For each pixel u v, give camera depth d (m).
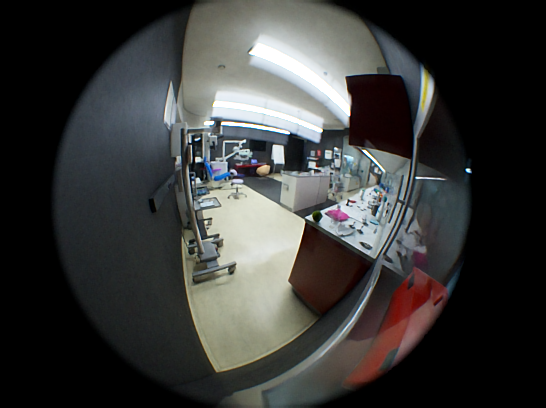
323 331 0.233
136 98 0.241
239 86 2.078
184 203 1.895
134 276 0.246
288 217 2.672
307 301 0.896
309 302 0.847
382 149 0.323
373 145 0.357
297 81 1.712
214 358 0.345
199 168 5.051
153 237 0.590
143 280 0.298
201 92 2.093
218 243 1.660
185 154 0.864
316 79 1.092
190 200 1.025
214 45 0.615
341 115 2.970
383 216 0.832
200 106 3.015
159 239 0.693
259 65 1.270
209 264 1.204
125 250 0.251
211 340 0.512
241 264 1.441
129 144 0.325
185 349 0.216
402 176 0.191
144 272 0.337
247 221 2.453
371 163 9.277
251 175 6.987
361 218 0.802
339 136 4.530
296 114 3.985
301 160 8.328
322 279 0.724
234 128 5.357
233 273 1.295
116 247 0.198
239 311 0.850
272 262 1.498
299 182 2.674
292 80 1.706
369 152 0.509
